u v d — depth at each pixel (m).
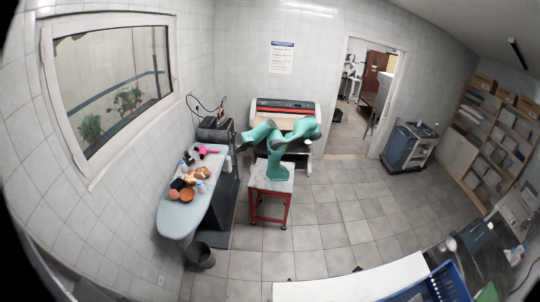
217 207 1.401
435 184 2.366
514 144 1.118
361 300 0.362
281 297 0.388
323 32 1.942
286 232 1.665
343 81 5.901
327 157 2.986
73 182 0.278
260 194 1.914
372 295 0.372
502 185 1.351
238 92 2.256
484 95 2.016
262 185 1.364
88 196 0.347
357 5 1.770
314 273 1.240
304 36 1.959
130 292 0.339
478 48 1.646
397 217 1.833
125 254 0.461
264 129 0.936
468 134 2.240
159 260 0.749
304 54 2.070
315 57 2.095
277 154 1.241
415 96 2.440
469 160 2.111
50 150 0.180
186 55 1.291
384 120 2.672
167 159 1.113
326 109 2.464
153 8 0.701
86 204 0.323
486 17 0.689
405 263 0.472
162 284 0.660
